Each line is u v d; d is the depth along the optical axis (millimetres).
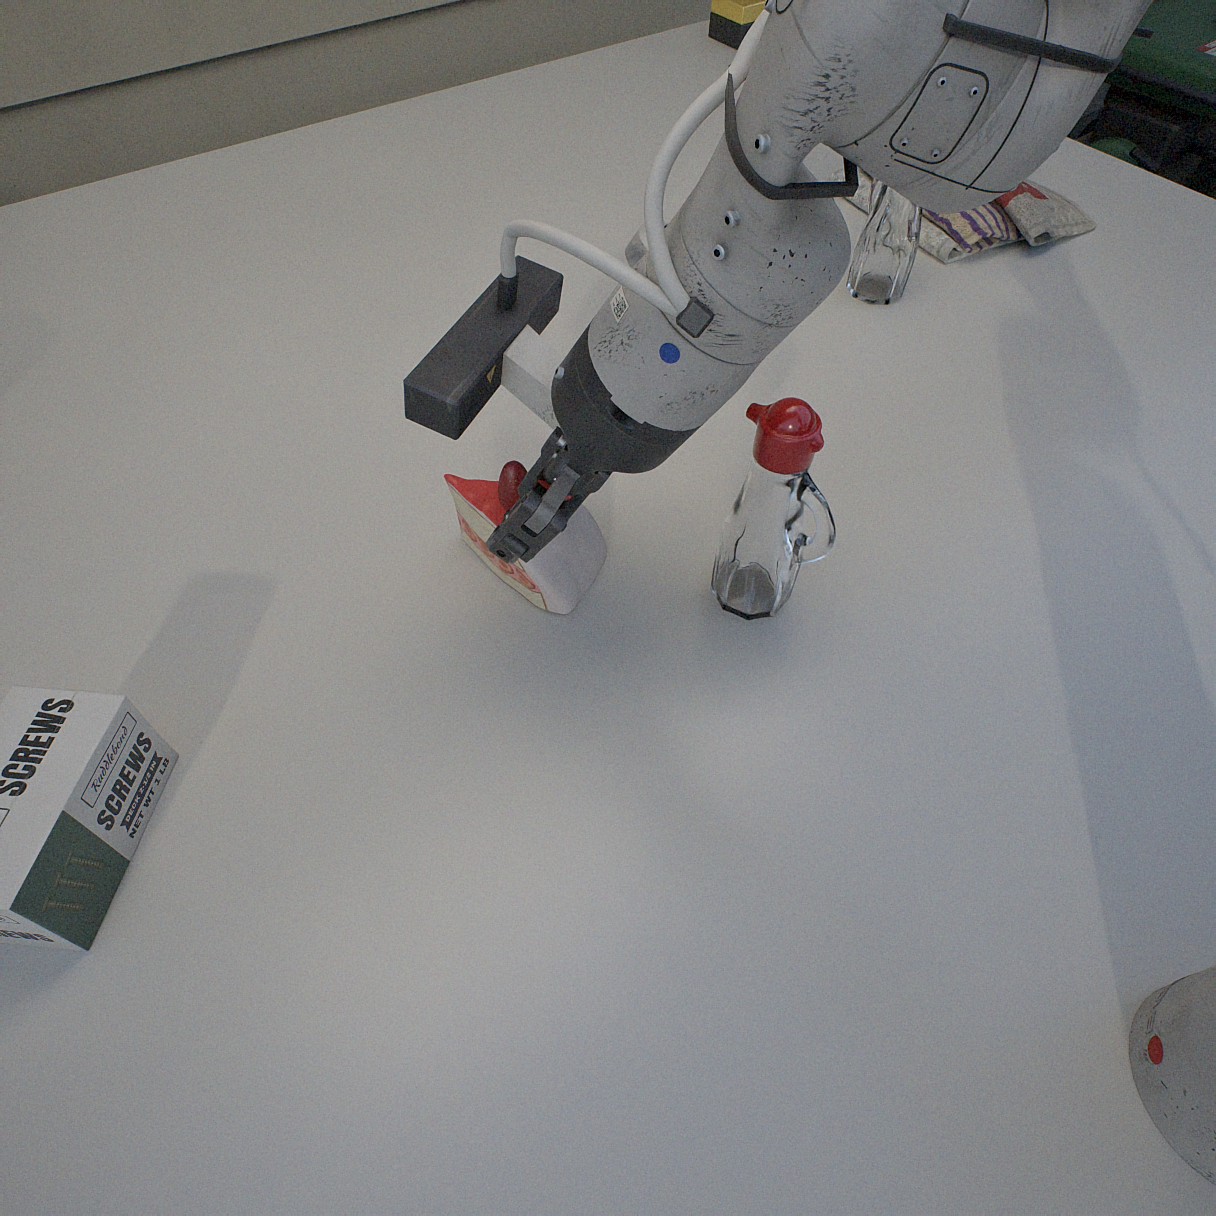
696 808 469
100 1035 392
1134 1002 410
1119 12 229
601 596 562
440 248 834
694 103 301
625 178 934
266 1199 355
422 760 484
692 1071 388
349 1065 386
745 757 489
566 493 424
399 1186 358
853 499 625
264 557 577
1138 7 228
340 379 701
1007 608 563
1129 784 483
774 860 451
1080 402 702
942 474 644
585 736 496
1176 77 1877
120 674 516
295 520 600
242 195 893
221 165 934
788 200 287
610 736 496
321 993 405
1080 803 475
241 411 673
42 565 569
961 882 446
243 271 801
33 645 528
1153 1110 377
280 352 722
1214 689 526
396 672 521
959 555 592
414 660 527
